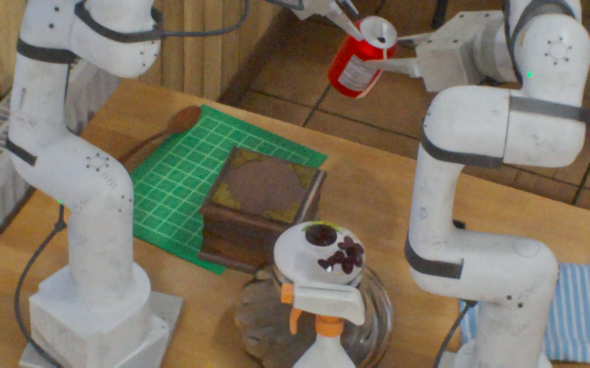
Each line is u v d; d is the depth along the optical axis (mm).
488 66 2162
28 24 2052
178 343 2298
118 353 2222
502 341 2079
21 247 2418
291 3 2170
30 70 2083
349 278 2161
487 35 2159
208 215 2351
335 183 2554
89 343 2177
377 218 2502
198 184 2532
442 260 2012
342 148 2615
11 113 2119
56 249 2419
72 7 2012
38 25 2043
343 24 2234
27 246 2420
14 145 2129
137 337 2240
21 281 2170
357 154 2606
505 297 2031
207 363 2274
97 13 1971
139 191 2514
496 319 2067
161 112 2656
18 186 2640
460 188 2561
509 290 2023
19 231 2442
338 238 2186
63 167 2103
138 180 2531
